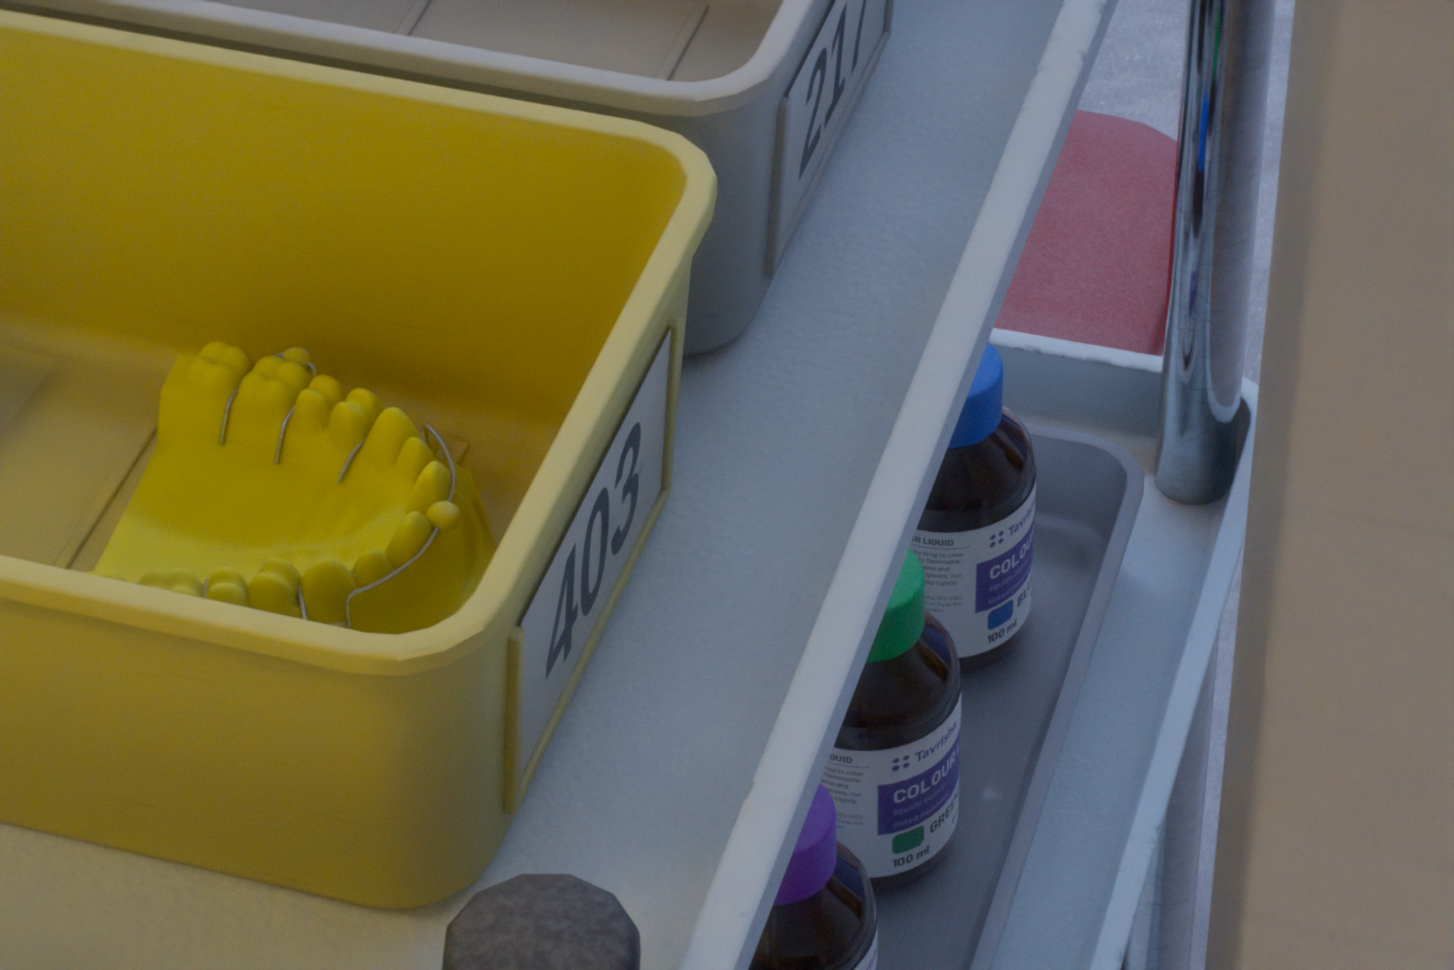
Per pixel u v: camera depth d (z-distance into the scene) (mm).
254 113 586
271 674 500
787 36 585
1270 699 147
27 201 610
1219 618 1029
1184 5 2144
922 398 576
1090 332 1376
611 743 559
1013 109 670
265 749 513
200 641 500
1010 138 624
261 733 510
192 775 522
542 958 481
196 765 520
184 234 604
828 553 588
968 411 995
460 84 589
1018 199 611
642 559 587
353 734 504
